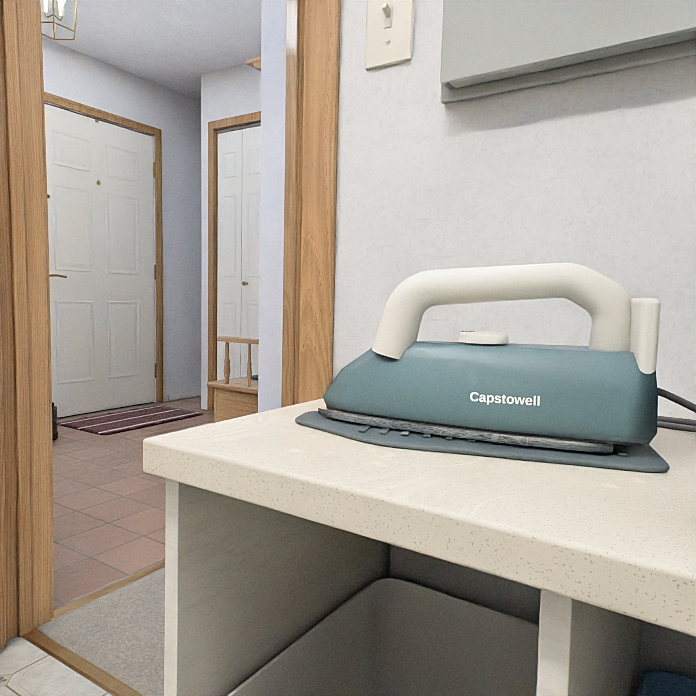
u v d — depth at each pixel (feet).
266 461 1.313
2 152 4.401
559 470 1.302
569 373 1.429
